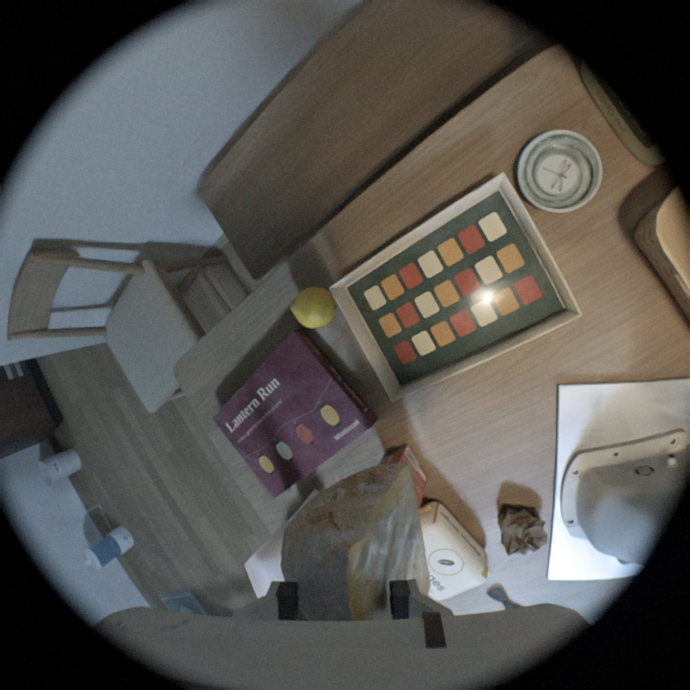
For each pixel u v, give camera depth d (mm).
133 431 1980
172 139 780
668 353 346
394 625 118
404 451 482
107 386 2001
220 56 643
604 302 368
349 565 148
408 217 439
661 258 283
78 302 1132
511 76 354
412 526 215
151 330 1060
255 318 570
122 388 1935
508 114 366
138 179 828
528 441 435
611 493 339
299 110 754
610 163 334
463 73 606
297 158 782
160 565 2238
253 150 822
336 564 151
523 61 865
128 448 2047
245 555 1801
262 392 554
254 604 145
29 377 2239
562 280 340
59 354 2198
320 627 118
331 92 716
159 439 1883
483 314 421
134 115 652
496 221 393
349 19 720
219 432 661
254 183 840
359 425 494
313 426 527
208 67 653
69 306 1116
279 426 554
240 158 842
